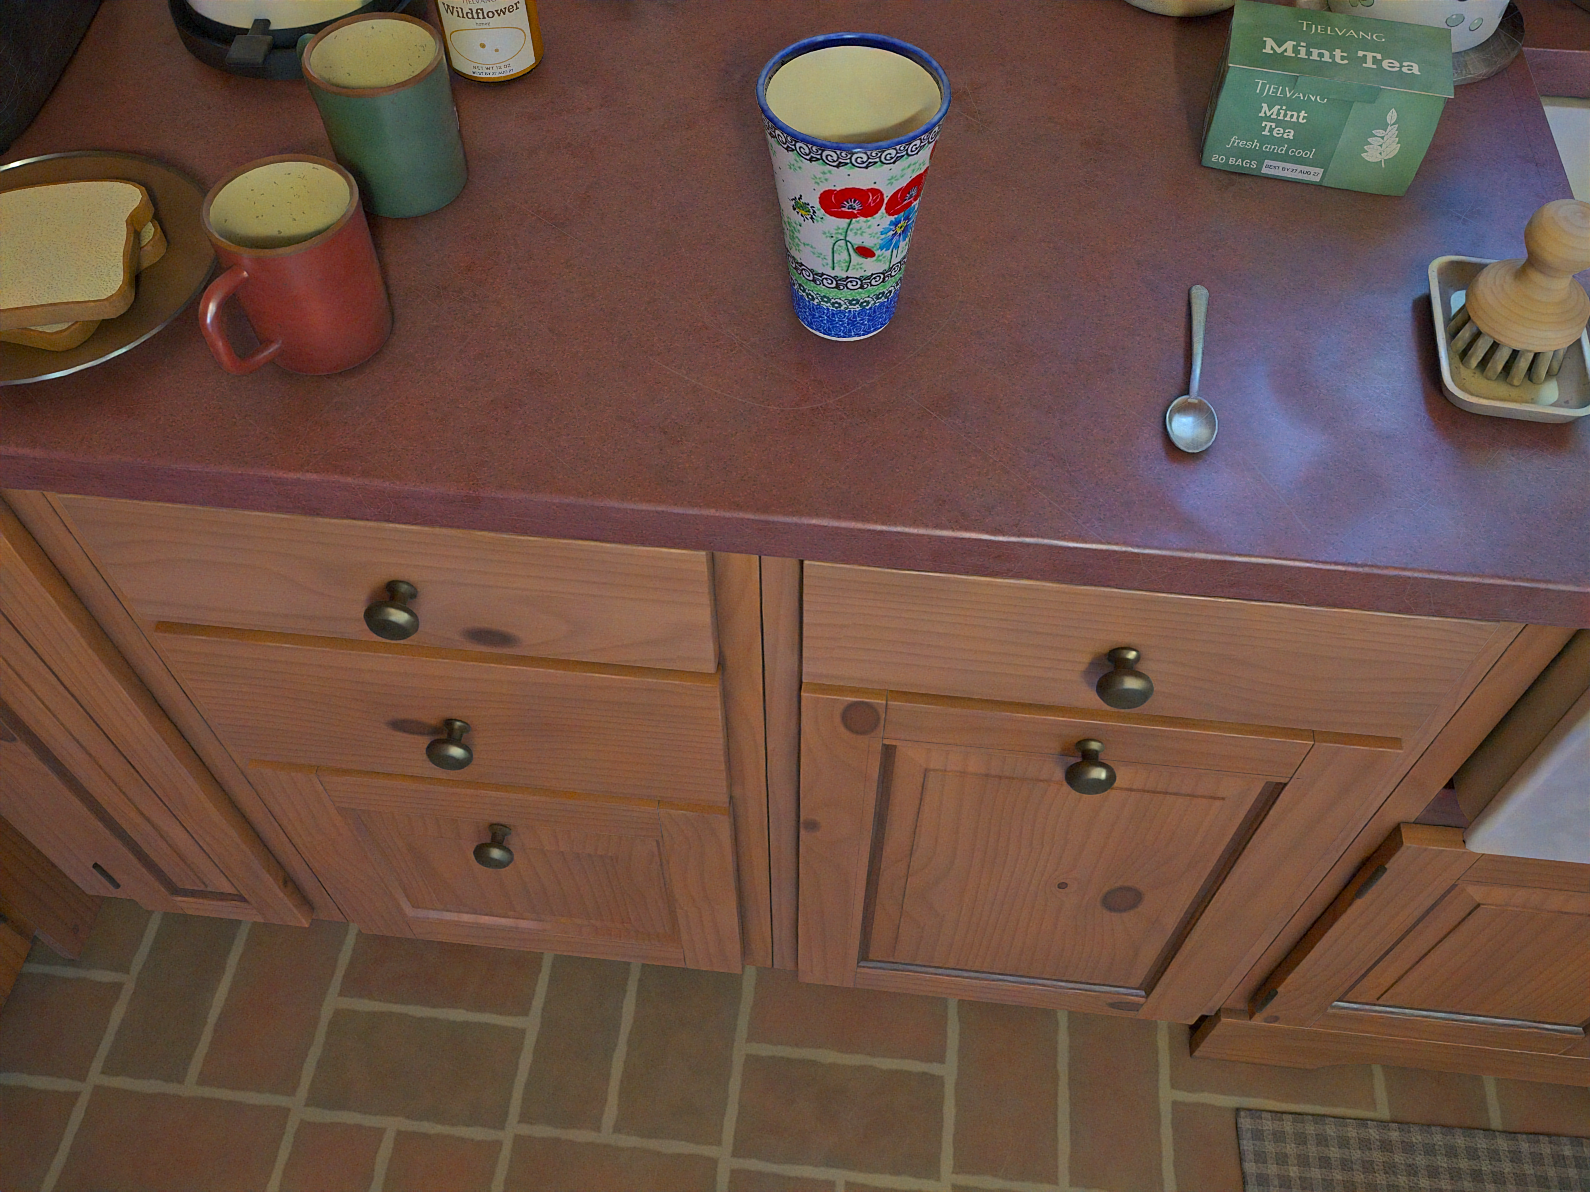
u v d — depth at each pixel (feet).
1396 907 3.544
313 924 5.067
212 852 4.138
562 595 2.768
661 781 3.410
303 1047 4.804
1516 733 2.839
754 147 2.969
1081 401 2.533
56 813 4.019
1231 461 2.449
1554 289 2.422
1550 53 3.199
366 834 3.949
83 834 4.133
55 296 2.524
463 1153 4.599
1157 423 2.502
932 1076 4.751
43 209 2.667
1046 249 2.778
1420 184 2.901
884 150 2.186
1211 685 2.778
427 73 2.602
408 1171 4.566
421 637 2.964
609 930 4.378
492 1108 4.685
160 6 3.278
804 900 3.939
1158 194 2.880
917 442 2.473
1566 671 2.650
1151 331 2.641
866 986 4.482
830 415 2.511
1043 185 2.896
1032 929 3.931
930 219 2.832
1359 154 2.813
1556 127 3.317
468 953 5.004
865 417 2.509
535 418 2.505
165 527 2.723
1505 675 2.746
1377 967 3.937
